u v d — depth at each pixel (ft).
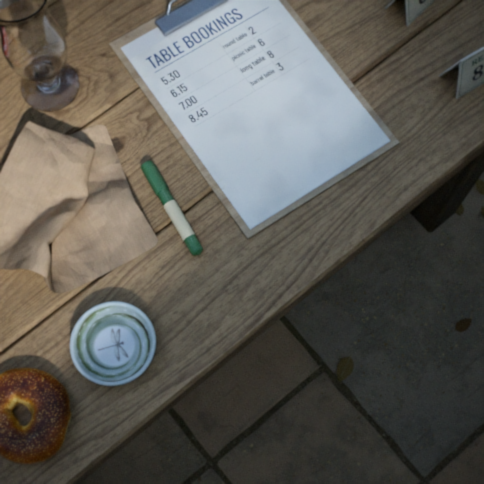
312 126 3.567
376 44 3.715
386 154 3.548
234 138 3.545
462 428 5.791
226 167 3.503
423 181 3.511
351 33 3.731
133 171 3.510
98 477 5.659
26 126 3.420
